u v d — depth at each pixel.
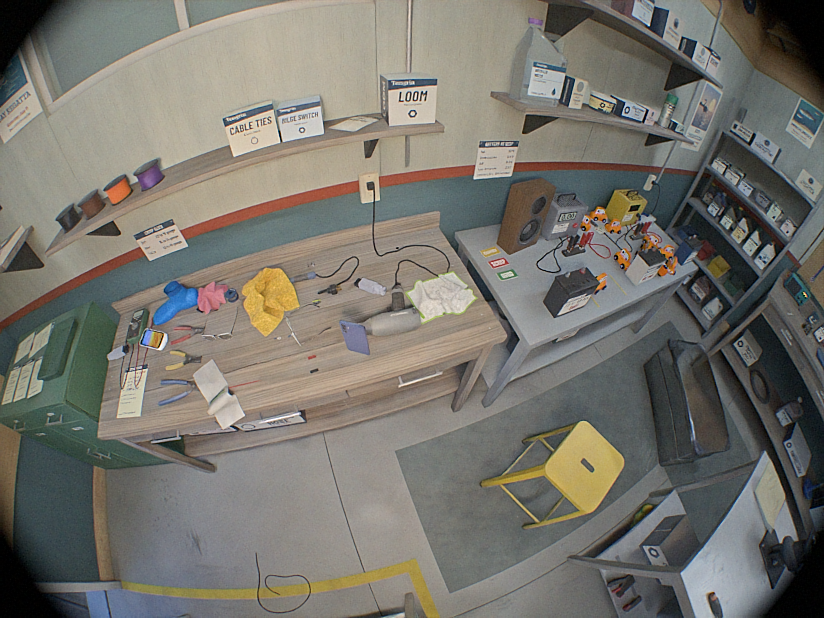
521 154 1.148
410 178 1.093
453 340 0.956
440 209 1.262
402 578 1.058
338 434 1.535
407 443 1.518
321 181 0.976
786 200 1.022
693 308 1.985
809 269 0.926
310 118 0.676
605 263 1.303
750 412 1.407
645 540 0.873
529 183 1.113
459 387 1.406
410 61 0.719
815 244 0.836
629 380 1.719
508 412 1.626
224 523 1.140
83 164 0.504
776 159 0.921
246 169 0.829
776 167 0.919
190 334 0.922
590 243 1.394
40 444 0.673
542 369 1.797
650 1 0.457
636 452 1.400
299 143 0.687
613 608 0.812
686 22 0.621
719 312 1.962
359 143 0.914
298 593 0.959
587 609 0.847
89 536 0.718
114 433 0.654
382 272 1.135
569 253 1.308
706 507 1.055
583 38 0.738
